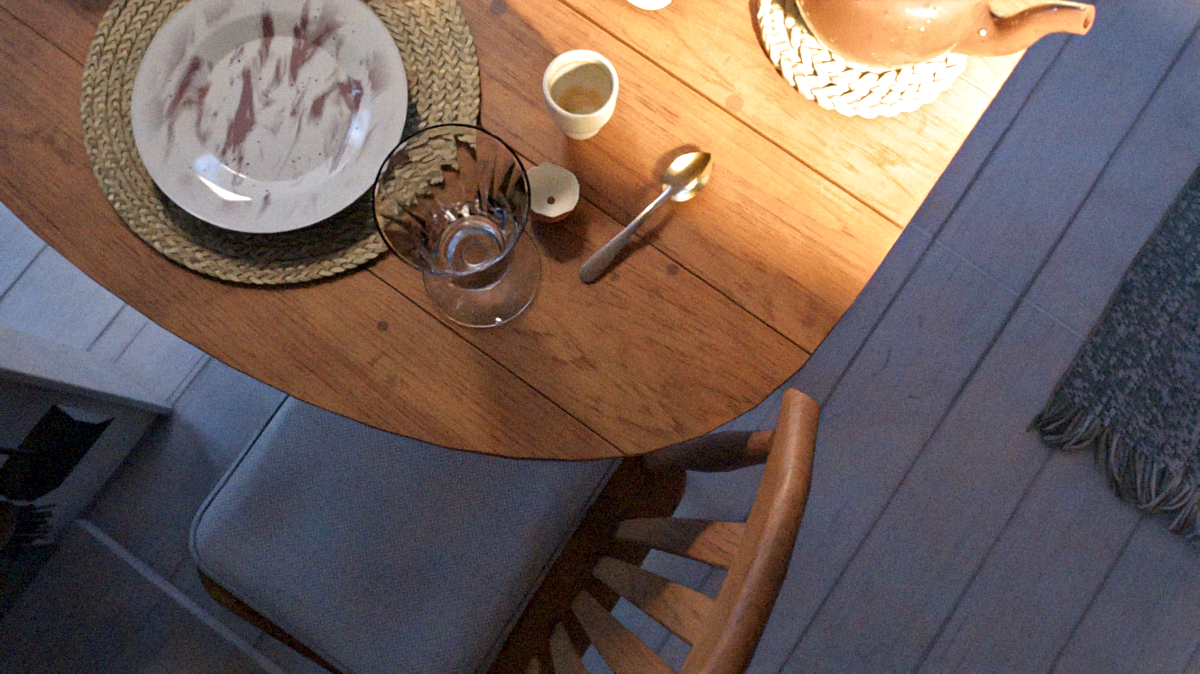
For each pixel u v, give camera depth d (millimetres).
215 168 711
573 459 691
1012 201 1508
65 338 1452
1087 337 1464
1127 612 1399
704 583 1400
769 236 721
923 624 1393
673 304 711
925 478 1430
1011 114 1533
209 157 713
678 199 718
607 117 689
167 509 1409
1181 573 1410
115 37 739
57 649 1334
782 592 1398
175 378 1443
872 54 667
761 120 737
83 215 719
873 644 1387
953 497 1425
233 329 705
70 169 725
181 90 717
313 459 954
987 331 1471
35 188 723
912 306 1476
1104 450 1440
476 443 693
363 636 928
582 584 970
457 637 930
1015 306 1479
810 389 1451
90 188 723
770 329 709
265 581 938
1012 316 1475
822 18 666
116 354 1448
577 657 842
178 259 709
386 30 718
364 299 710
